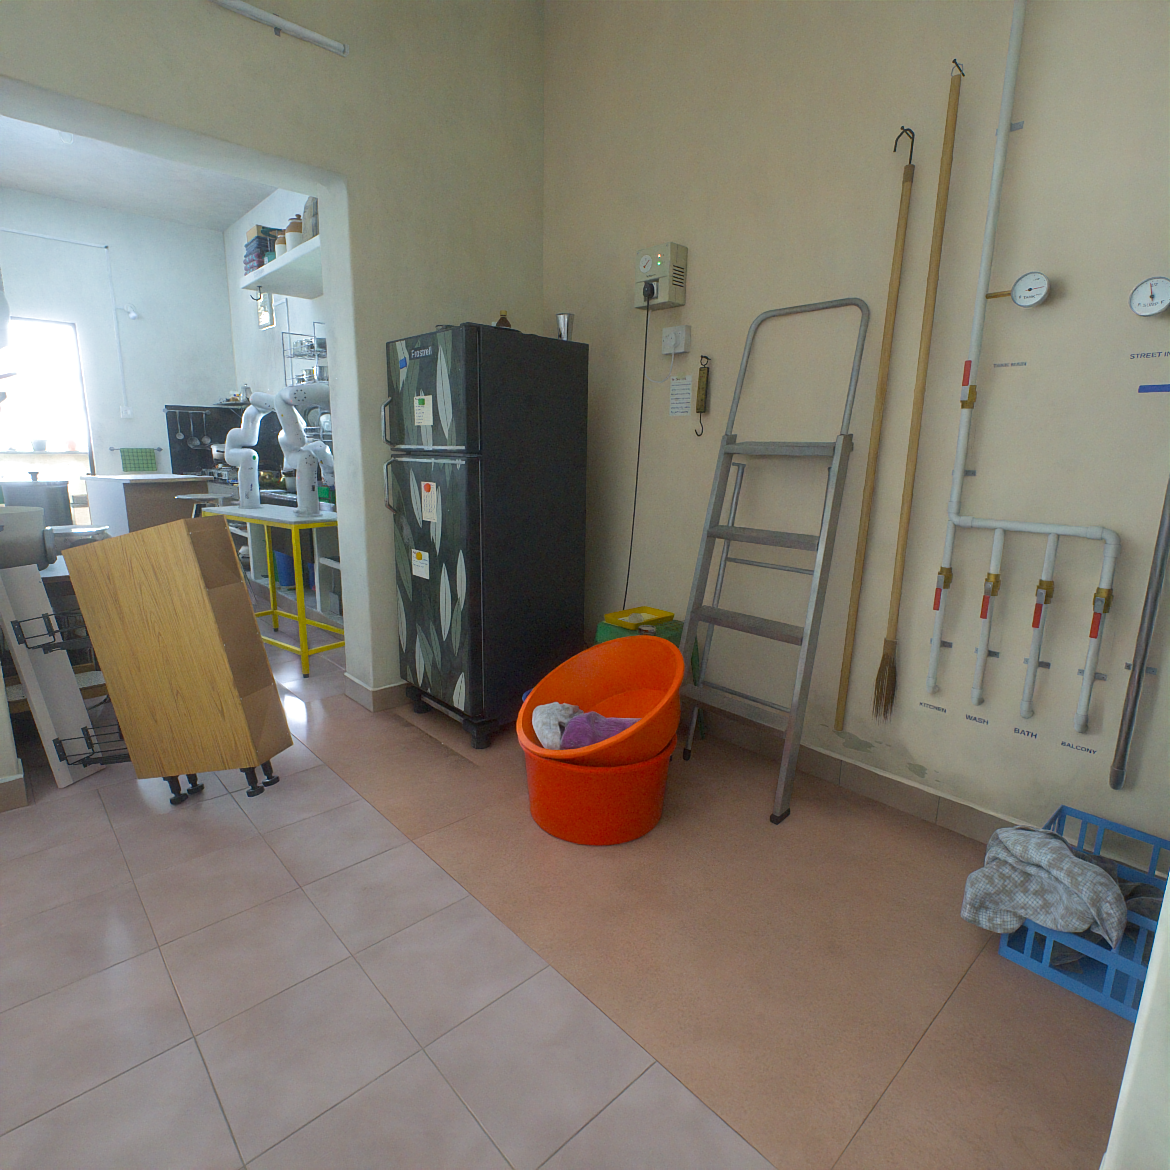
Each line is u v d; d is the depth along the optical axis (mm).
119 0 1874
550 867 1774
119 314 5734
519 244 2887
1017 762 1831
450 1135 1081
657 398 2601
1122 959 1317
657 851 1853
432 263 2630
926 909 1636
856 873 1771
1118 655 1635
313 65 2232
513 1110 1123
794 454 2047
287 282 4371
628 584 2850
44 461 6723
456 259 2698
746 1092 1162
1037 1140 1089
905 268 1879
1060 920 1343
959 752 1939
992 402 1764
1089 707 1693
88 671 2745
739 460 2363
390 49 2391
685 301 2446
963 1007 1348
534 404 2343
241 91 2106
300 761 2340
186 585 1832
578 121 2720
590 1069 1200
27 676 2083
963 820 1949
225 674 1858
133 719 1984
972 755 1914
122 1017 1291
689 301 2433
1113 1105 1150
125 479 4459
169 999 1335
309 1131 1083
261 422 6018
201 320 6150
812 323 2100
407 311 2593
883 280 1927
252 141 2149
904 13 1799
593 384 2851
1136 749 1633
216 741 1916
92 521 4731
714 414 2416
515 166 2811
